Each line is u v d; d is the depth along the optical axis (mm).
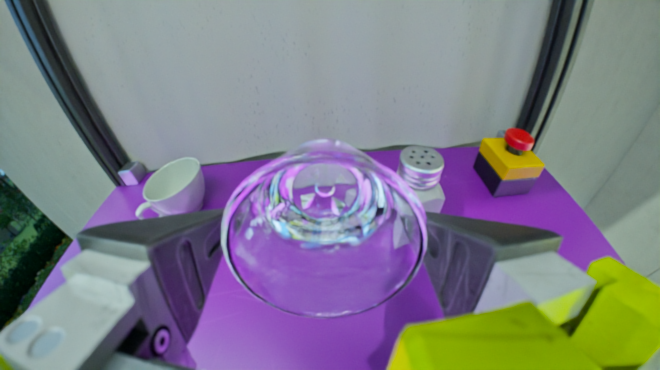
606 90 299
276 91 311
